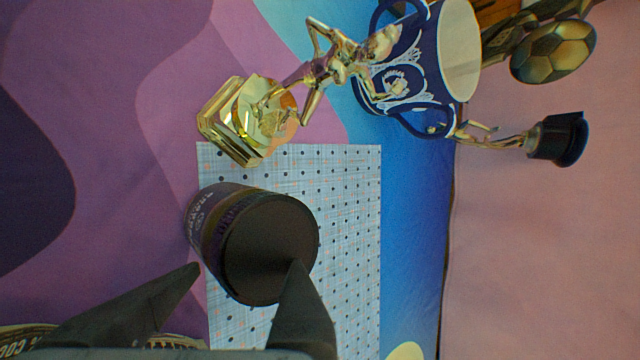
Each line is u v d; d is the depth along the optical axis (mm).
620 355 381
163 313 133
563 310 438
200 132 235
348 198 370
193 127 236
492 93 538
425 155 500
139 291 130
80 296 195
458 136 461
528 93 491
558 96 457
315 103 166
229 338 271
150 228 221
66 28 180
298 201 163
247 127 201
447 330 588
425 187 509
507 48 367
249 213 143
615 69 402
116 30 197
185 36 227
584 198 424
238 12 255
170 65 222
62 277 188
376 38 116
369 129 391
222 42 247
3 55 164
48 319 185
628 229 384
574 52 307
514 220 494
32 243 178
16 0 165
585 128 366
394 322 474
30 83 172
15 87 168
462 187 579
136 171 212
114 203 204
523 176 484
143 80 210
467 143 479
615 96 403
